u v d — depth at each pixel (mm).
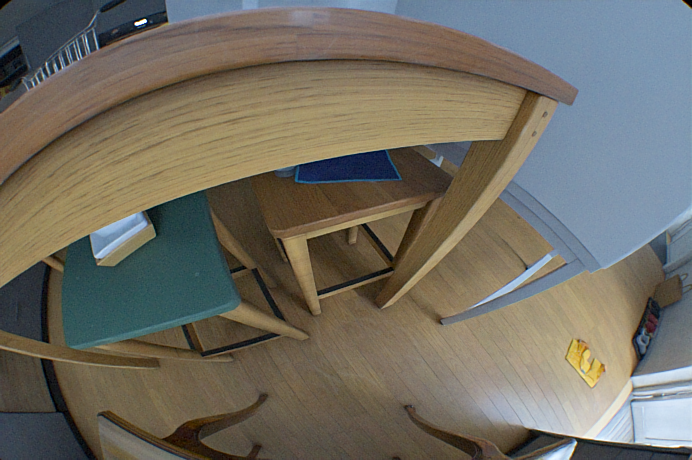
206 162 112
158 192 111
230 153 115
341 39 54
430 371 773
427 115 142
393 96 118
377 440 535
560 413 462
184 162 105
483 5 122
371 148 156
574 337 795
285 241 374
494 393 660
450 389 704
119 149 74
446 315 950
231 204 1355
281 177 396
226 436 484
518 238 1261
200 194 365
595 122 164
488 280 1069
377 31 53
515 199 403
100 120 54
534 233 1296
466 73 110
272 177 395
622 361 563
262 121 105
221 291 254
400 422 602
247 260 710
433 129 158
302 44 52
